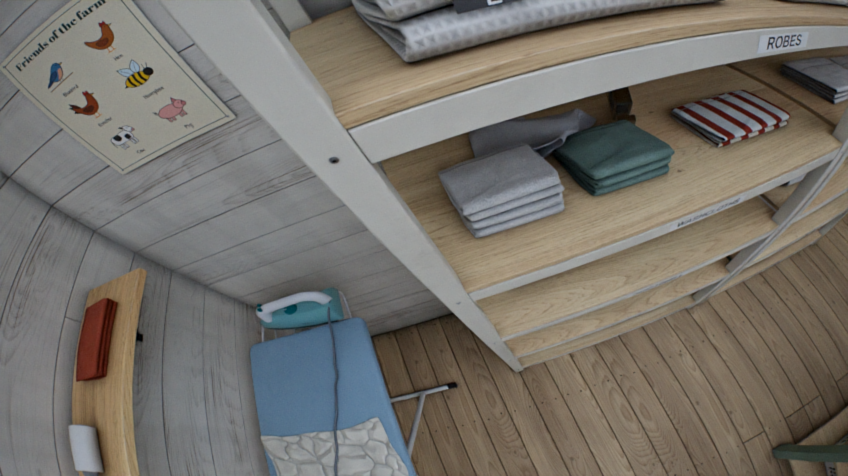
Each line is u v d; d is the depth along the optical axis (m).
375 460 0.679
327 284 1.226
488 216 0.505
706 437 1.045
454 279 0.448
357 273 1.209
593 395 1.338
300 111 0.197
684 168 0.517
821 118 0.493
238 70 0.163
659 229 0.489
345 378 0.837
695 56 0.217
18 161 0.483
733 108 0.533
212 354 0.916
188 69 0.484
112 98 0.473
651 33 0.196
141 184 0.660
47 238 0.573
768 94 0.566
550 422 1.313
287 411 0.811
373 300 1.429
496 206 0.495
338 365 0.866
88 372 0.435
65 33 0.331
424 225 0.592
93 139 0.523
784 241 1.022
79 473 0.327
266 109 0.189
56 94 0.414
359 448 0.706
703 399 1.160
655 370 1.318
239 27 0.142
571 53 0.204
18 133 0.436
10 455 0.219
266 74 0.170
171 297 0.887
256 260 1.005
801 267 1.331
